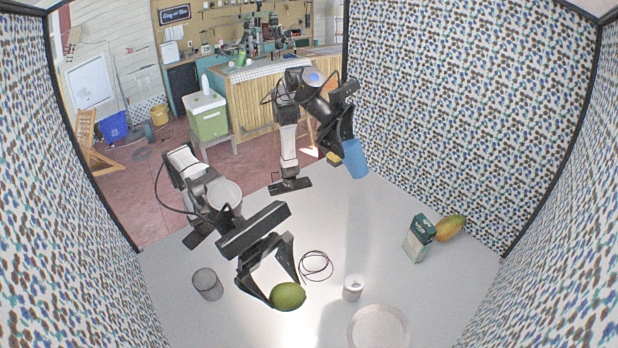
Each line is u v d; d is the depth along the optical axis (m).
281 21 4.407
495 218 0.802
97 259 0.434
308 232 0.972
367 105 1.121
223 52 2.574
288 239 0.421
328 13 4.477
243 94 2.721
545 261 0.331
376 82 1.023
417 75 0.854
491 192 0.786
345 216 1.035
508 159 0.688
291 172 1.067
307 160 2.740
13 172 0.170
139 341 0.403
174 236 0.933
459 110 0.779
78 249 0.352
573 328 0.110
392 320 0.673
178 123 3.563
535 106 0.541
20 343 0.061
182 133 3.297
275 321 0.690
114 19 2.493
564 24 0.332
